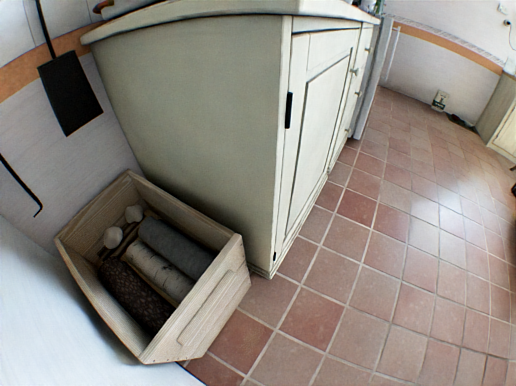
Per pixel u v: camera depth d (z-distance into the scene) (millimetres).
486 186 1109
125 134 528
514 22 746
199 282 370
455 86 1729
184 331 347
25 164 301
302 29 194
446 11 1228
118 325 296
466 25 1188
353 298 698
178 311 329
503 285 616
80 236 479
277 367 544
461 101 1789
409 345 548
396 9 1543
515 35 835
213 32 196
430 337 552
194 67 247
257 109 249
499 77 1281
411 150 1345
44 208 378
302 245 858
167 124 375
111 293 434
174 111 336
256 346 593
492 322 514
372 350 559
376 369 510
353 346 577
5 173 256
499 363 372
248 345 595
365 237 876
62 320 220
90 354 207
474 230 863
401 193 1054
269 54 189
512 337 424
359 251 831
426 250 811
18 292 161
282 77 206
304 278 763
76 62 297
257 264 657
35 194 345
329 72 369
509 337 432
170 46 237
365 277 752
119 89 381
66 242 437
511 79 1057
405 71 2002
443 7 1217
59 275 351
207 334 508
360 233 891
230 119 284
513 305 528
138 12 191
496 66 1233
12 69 190
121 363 257
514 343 399
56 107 306
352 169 1179
